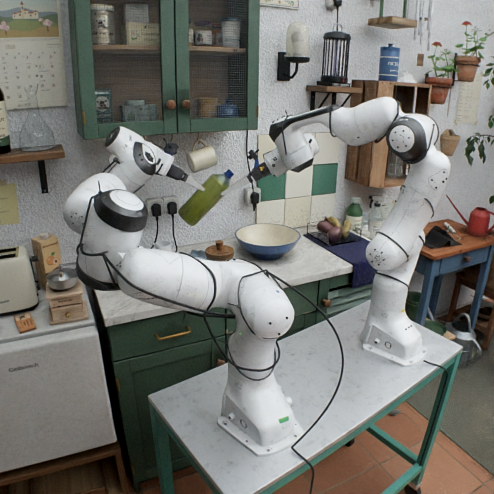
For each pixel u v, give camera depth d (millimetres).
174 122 1398
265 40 1692
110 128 1312
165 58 1312
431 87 1875
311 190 2037
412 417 2025
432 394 2174
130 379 1396
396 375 1192
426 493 1603
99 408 1368
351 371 1213
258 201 1866
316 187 2044
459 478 1661
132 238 805
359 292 1773
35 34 1317
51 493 1532
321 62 1840
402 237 1142
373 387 1145
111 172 1160
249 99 1488
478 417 1993
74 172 1539
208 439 969
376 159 1903
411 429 1949
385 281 1252
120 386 1387
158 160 1239
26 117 1400
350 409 1065
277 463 905
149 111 1358
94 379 1323
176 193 1750
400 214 1146
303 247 1833
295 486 1664
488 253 2286
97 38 1260
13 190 1458
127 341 1343
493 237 2278
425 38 2057
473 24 2177
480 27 2210
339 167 2080
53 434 1321
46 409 1280
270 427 933
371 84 1823
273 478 866
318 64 1837
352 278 1705
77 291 1301
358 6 1827
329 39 1687
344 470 1736
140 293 778
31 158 1294
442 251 2069
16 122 1391
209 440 967
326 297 1674
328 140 1985
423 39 2053
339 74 1902
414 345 1245
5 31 1273
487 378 2277
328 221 1961
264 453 922
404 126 1022
